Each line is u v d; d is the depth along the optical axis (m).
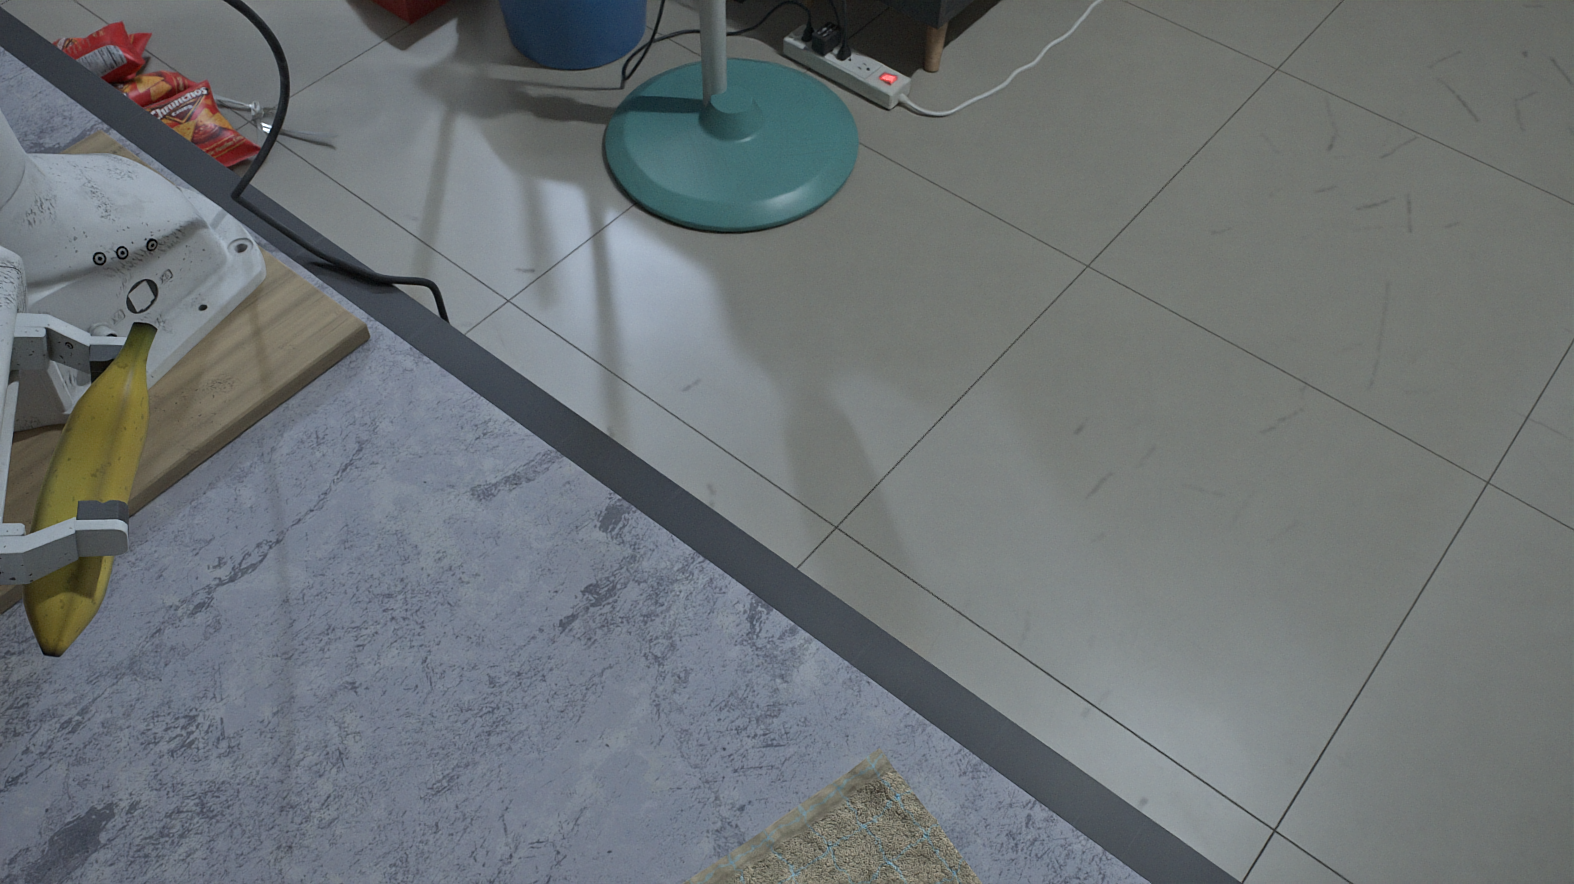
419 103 2.129
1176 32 2.252
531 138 2.080
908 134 2.091
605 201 1.994
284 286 0.872
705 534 0.777
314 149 2.061
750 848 0.652
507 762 0.687
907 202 1.996
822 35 2.133
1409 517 1.653
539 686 0.713
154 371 0.818
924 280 1.898
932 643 1.542
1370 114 2.124
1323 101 2.143
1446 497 1.672
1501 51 2.227
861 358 1.808
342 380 0.843
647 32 2.246
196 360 0.832
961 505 1.661
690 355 1.810
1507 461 1.707
